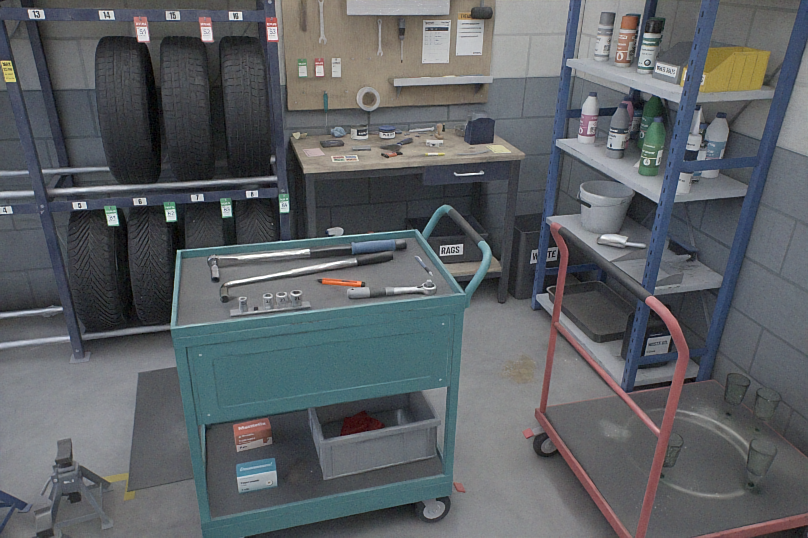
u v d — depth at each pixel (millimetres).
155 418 2685
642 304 2598
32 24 2870
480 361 3107
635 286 1679
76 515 2239
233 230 3574
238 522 1943
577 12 2896
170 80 2598
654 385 2967
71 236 2813
